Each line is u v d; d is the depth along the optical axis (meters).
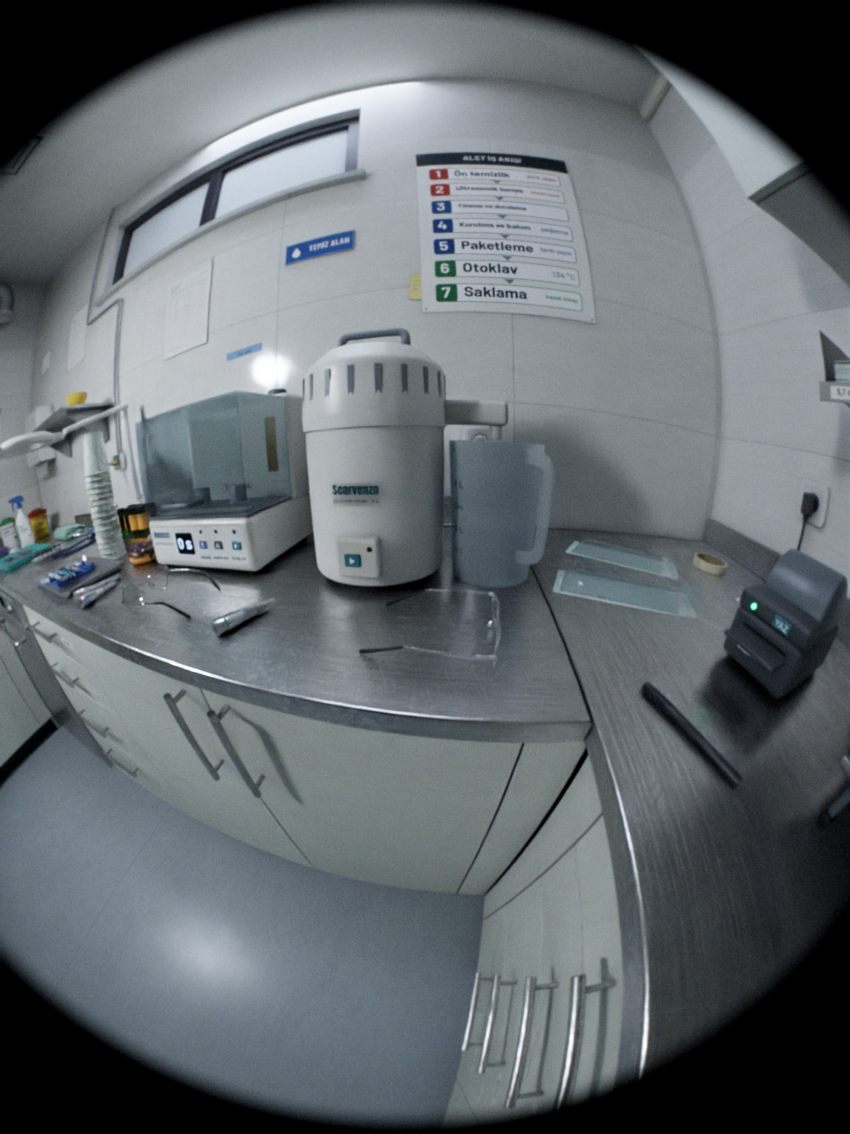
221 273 0.625
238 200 0.550
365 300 0.632
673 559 0.555
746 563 0.491
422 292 0.603
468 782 0.322
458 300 0.598
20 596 0.419
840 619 0.195
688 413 0.575
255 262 0.607
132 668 0.385
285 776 0.392
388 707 0.259
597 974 0.076
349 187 0.483
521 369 0.641
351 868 0.551
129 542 0.769
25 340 0.679
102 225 0.482
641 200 0.336
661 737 0.190
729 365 0.456
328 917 0.529
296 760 0.365
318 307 0.652
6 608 0.537
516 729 0.238
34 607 0.398
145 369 0.774
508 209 0.462
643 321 0.517
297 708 0.274
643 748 0.186
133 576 0.525
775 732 0.140
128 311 0.688
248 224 0.549
